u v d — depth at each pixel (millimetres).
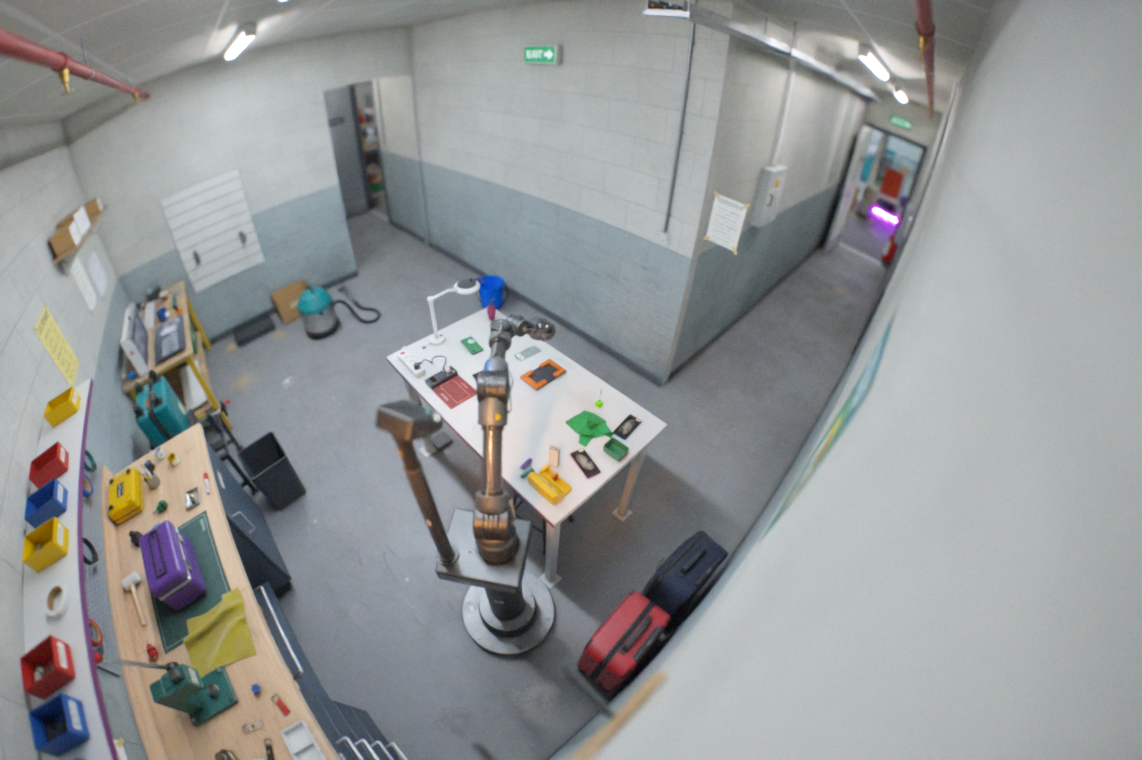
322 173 3718
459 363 2265
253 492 2454
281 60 2777
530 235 3689
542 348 2375
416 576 2167
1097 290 64
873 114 4617
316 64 3031
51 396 1098
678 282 2779
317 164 3627
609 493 2628
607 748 504
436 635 1926
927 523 142
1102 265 62
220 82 2498
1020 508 76
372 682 1699
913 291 683
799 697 144
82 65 522
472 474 2709
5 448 672
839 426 856
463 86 3340
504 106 3124
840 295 4725
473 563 1462
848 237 6440
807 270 5178
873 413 487
